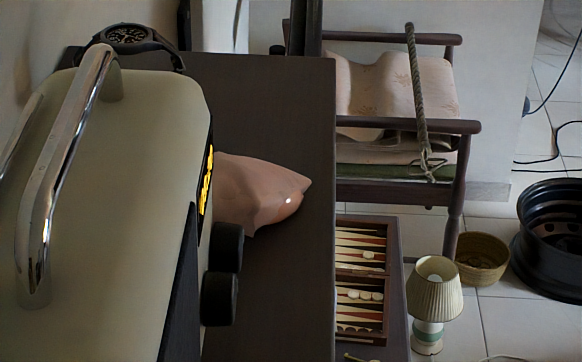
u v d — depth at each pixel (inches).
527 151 146.62
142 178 16.04
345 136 108.36
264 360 21.21
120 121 17.39
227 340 21.66
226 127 28.75
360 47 123.57
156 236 15.06
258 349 21.47
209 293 18.97
